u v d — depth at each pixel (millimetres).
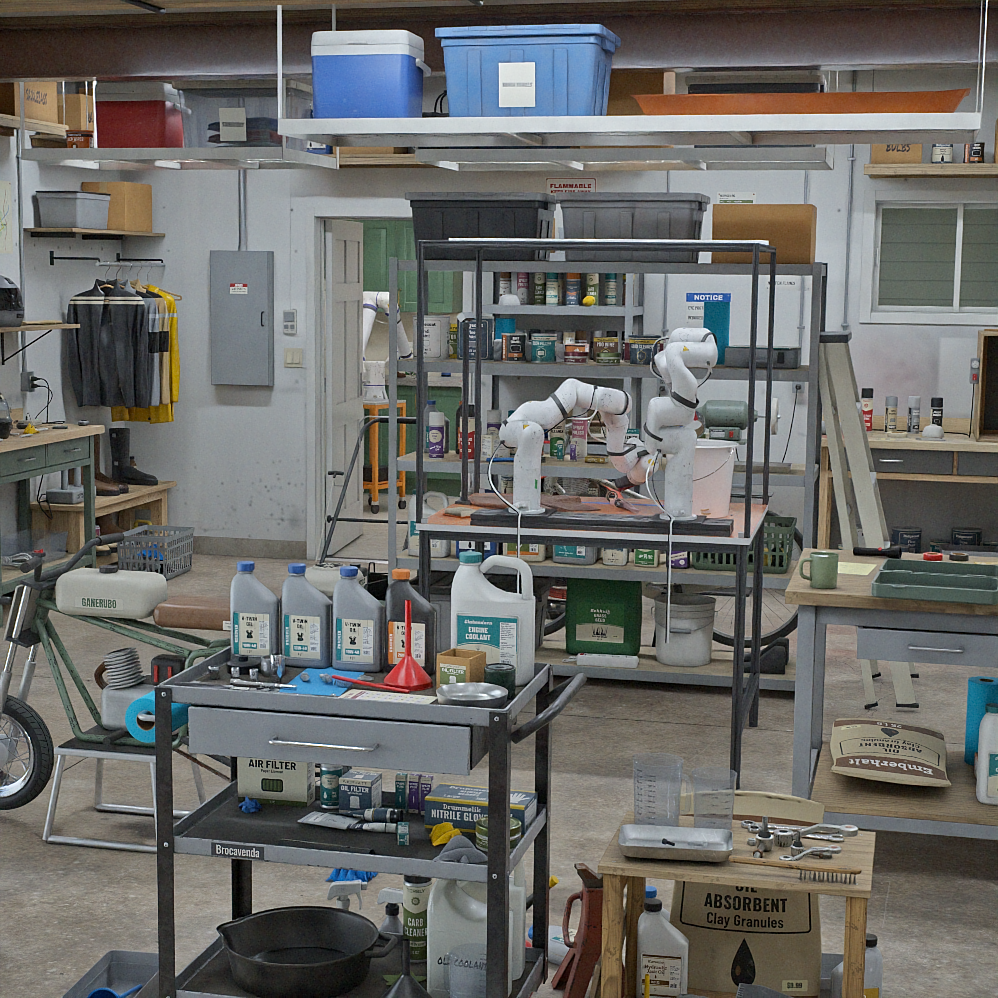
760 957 3991
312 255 10200
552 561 7404
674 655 7335
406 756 3528
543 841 3957
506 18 7242
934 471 8937
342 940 4025
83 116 9353
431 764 3517
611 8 7087
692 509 6221
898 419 9515
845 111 5771
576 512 6047
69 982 4246
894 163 9095
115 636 8220
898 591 4723
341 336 10732
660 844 3698
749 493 5748
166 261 10435
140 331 9654
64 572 5398
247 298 10240
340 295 10610
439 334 7354
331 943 4037
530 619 3795
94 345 9723
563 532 5905
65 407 9889
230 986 3829
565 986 4250
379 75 6193
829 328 9560
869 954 3970
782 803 3991
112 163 8852
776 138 6324
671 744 6453
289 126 6093
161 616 5161
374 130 6023
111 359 9711
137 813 5545
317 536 10449
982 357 8865
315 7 7333
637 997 3885
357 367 11220
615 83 7667
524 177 9854
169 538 9655
